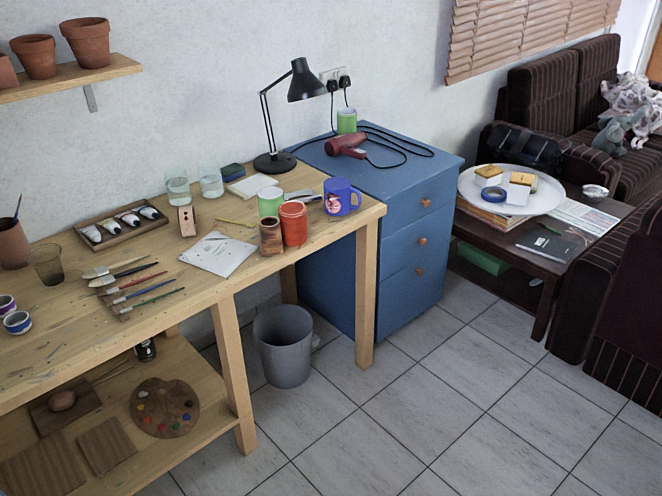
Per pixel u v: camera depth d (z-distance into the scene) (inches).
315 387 86.09
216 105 75.13
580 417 80.42
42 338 51.95
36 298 56.91
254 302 97.68
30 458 66.48
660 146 121.78
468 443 77.18
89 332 52.51
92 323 53.56
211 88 73.49
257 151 83.45
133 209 71.11
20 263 60.80
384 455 75.86
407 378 87.24
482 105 121.00
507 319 98.12
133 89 66.33
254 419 81.29
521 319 98.04
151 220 68.92
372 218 70.26
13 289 58.23
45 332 52.63
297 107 85.11
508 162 109.24
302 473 73.85
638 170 112.64
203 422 70.75
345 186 67.55
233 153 80.55
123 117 66.98
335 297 93.05
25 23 55.83
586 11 129.71
